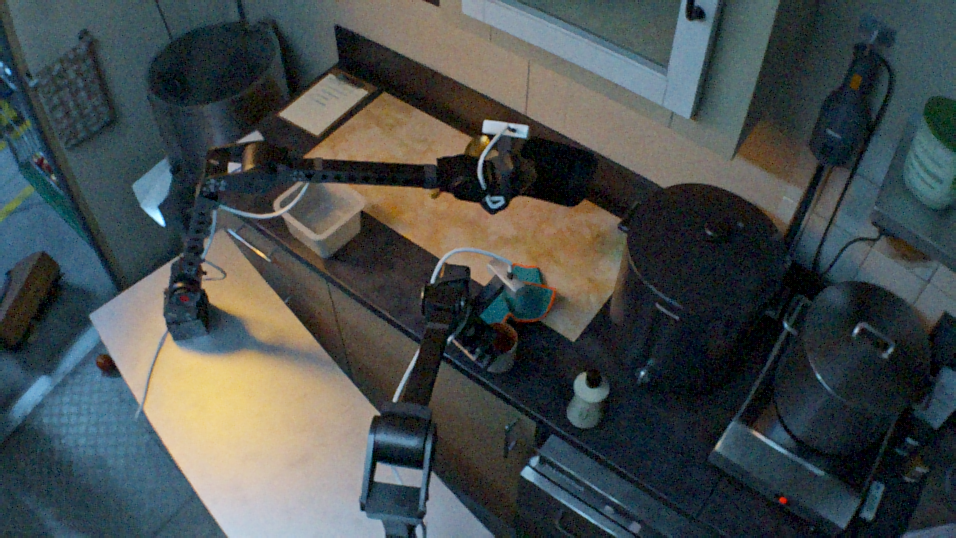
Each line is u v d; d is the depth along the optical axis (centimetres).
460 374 171.7
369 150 201.7
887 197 110.9
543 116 189.1
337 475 153.4
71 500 232.9
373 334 189.2
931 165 104.7
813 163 145.4
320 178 143.5
